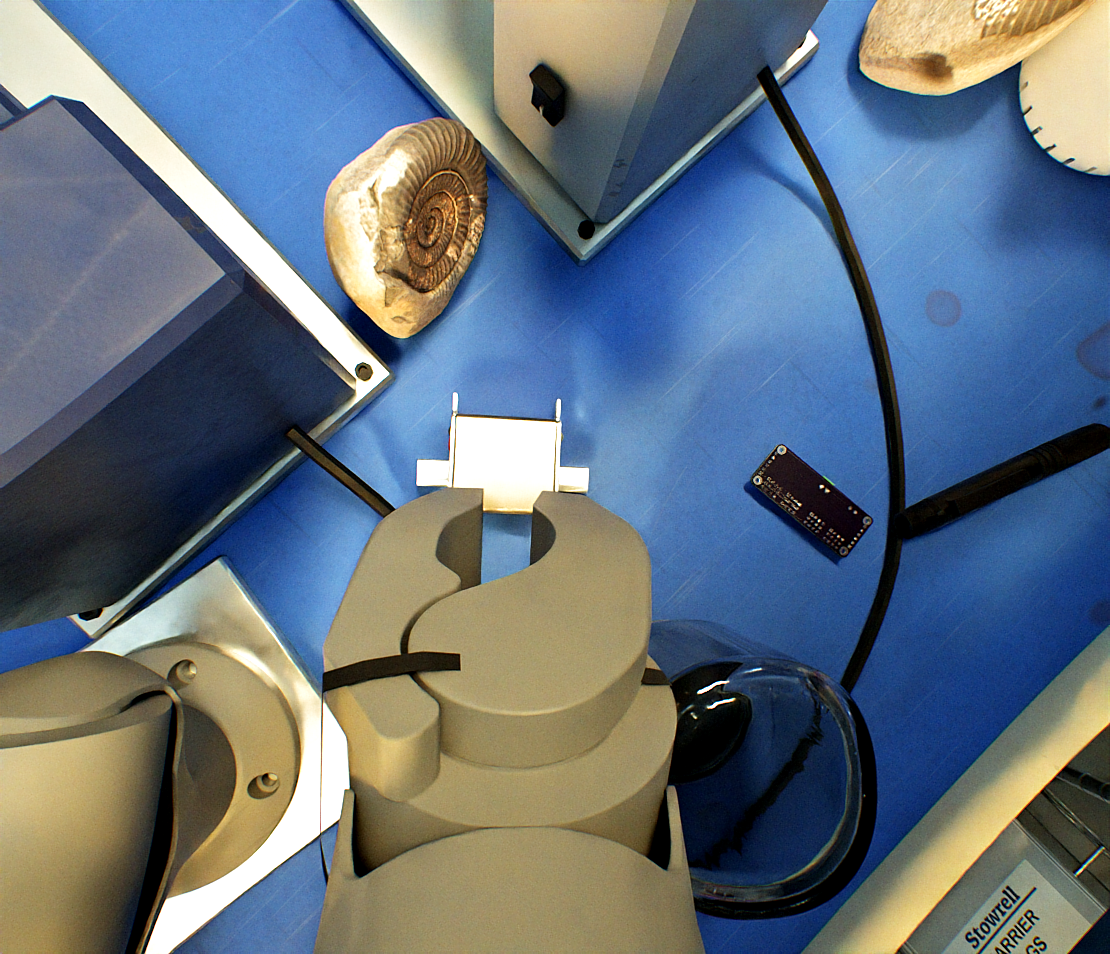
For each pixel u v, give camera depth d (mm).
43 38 328
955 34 332
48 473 183
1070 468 383
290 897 334
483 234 356
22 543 205
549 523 193
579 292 359
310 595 340
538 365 356
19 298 172
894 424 367
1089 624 380
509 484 322
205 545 331
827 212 374
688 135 325
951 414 377
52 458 179
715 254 367
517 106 317
